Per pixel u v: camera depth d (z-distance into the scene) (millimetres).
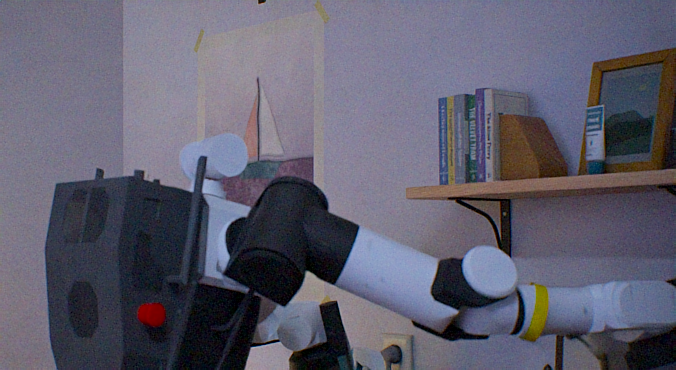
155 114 3155
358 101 2510
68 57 3184
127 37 3284
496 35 2207
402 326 2384
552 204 2092
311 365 1961
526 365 2128
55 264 1628
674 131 1901
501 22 2198
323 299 2582
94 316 1551
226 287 1576
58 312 1626
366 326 2469
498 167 2033
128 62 3276
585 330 1543
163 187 1552
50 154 3133
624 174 1763
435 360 2308
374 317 2451
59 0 3174
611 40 2002
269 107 2756
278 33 2736
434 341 2312
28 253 3077
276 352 2709
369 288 1491
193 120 3009
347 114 2537
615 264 1983
